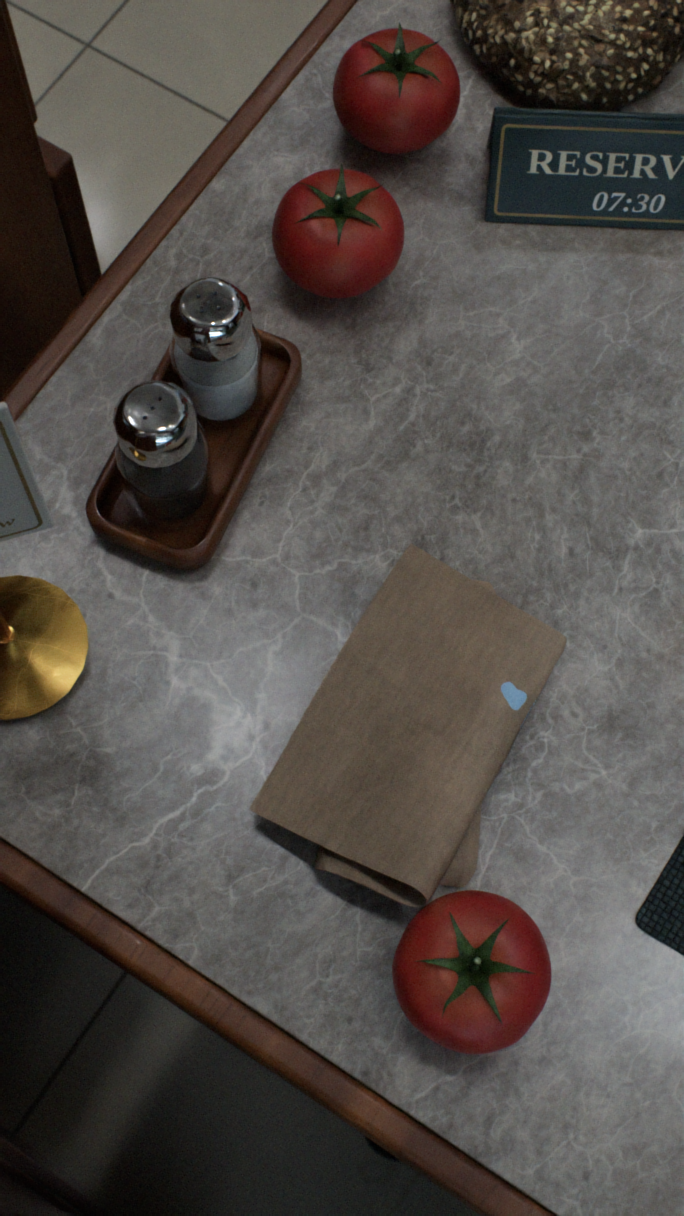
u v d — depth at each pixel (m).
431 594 0.686
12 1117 1.346
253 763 0.677
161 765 0.677
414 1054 0.633
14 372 0.907
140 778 0.675
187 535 0.710
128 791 0.673
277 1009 0.640
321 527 0.716
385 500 0.721
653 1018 0.637
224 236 0.773
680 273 0.763
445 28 0.817
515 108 0.734
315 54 0.812
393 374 0.744
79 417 0.738
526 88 0.785
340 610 0.702
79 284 0.930
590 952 0.647
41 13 1.770
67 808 0.671
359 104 0.752
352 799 0.649
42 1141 1.338
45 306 0.898
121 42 1.754
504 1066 0.631
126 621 0.701
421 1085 0.629
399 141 0.759
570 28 0.770
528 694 0.673
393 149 0.766
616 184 0.755
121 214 1.673
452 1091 0.628
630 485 0.723
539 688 0.677
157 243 0.774
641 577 0.706
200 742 0.681
